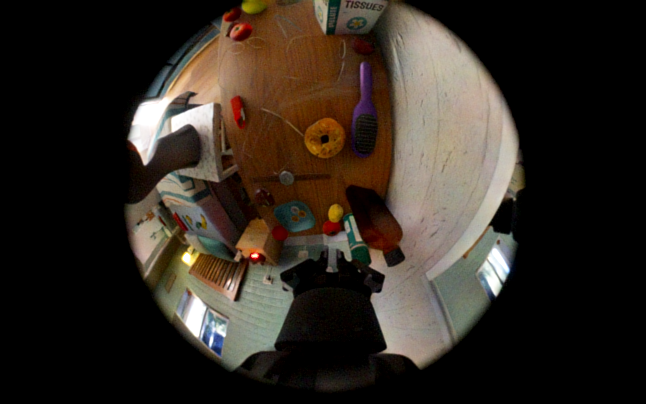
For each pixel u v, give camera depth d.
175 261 0.752
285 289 0.099
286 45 0.115
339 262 0.140
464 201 0.081
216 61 0.357
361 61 0.143
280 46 0.114
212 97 0.602
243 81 0.149
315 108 0.205
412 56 0.071
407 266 0.222
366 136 0.218
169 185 0.474
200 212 0.680
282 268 1.073
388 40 0.084
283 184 0.281
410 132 0.178
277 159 0.258
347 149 0.253
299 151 0.251
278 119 0.211
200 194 0.624
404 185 0.242
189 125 0.228
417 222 0.198
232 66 0.116
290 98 0.190
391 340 0.159
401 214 0.267
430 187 0.154
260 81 0.158
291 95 0.186
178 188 0.505
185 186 0.481
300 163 0.266
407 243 0.235
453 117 0.070
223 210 0.927
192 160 0.289
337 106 0.203
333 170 0.278
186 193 0.532
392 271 0.307
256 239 1.027
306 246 1.330
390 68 0.141
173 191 0.513
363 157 0.249
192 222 0.770
